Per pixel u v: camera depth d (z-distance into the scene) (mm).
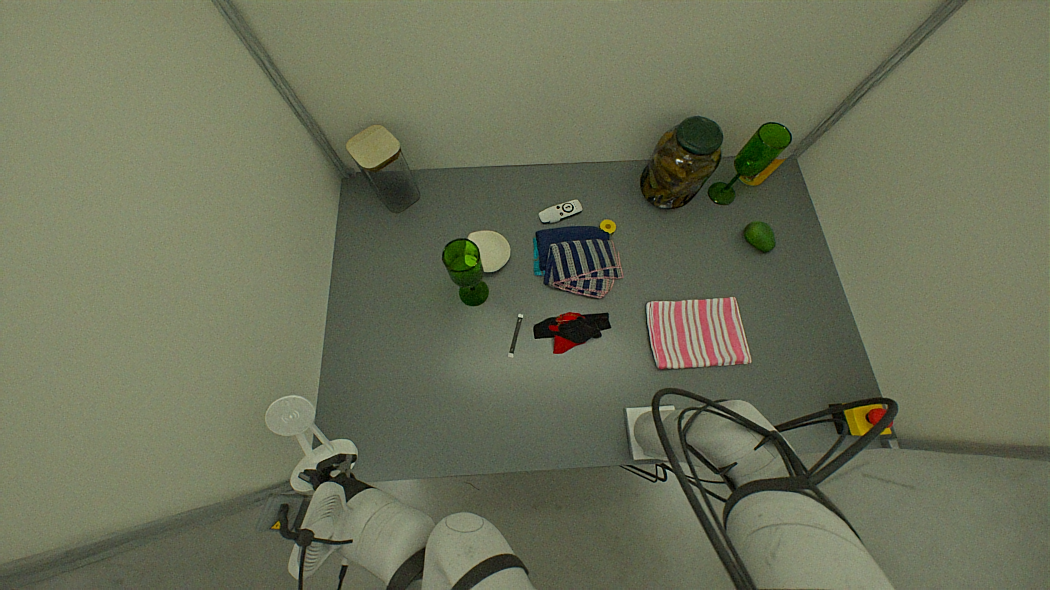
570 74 695
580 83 715
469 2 565
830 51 681
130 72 406
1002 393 574
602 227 861
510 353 779
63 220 337
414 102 735
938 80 636
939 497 1347
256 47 594
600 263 815
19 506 297
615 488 1345
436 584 285
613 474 1359
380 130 749
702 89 746
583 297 826
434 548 293
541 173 930
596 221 888
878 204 750
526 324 805
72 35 352
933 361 667
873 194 759
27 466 303
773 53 678
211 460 484
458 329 800
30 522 303
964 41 597
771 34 643
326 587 1240
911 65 676
